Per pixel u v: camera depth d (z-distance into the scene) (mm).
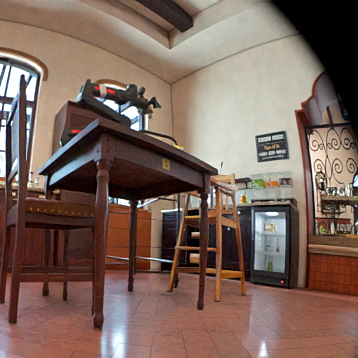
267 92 2948
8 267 1424
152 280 3021
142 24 3407
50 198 1705
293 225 2544
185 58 3930
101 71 3989
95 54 3892
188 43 3477
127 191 2072
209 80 3998
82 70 3788
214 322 1203
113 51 4030
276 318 1215
